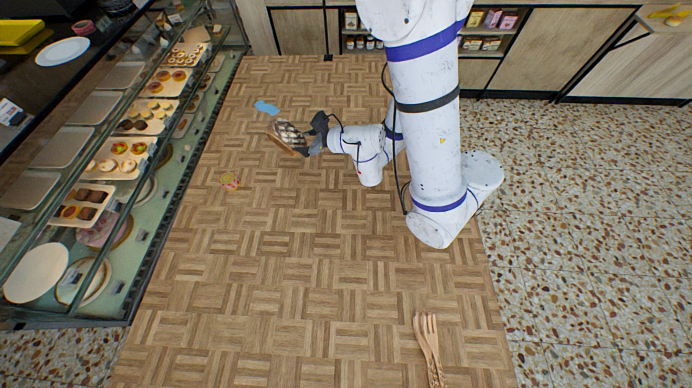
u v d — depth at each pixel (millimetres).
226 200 1045
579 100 2331
